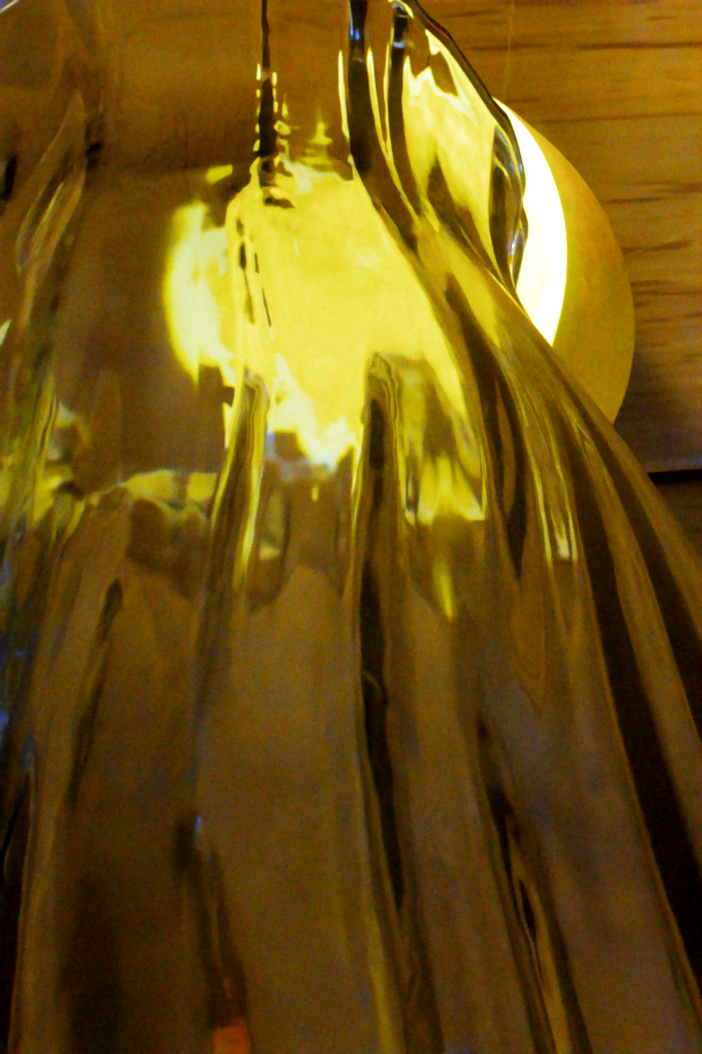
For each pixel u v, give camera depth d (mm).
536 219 369
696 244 425
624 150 421
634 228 423
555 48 417
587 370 369
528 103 418
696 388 429
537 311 364
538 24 416
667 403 429
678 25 419
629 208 423
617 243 385
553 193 370
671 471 438
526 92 417
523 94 417
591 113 419
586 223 373
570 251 366
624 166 421
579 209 373
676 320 427
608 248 378
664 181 423
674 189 423
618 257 382
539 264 367
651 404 429
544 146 376
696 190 424
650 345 427
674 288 426
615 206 422
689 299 427
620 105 420
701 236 425
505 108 379
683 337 427
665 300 426
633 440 429
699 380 429
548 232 368
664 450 430
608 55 418
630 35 418
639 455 430
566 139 419
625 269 385
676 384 429
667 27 419
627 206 423
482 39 415
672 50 420
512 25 415
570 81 418
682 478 435
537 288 365
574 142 420
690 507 432
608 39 418
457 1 413
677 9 419
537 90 417
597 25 417
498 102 380
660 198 423
